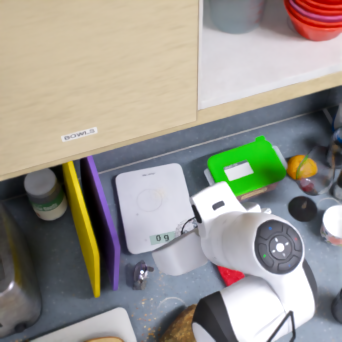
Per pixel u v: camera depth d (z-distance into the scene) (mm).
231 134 1459
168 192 1358
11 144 713
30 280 1166
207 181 1392
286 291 737
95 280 1139
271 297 750
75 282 1264
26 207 1364
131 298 1243
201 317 745
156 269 1277
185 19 630
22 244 1218
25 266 1159
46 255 1299
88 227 1070
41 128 706
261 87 818
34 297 1170
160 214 1328
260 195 1369
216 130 1421
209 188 856
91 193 1217
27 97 652
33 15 559
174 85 720
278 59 838
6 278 1070
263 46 852
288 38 860
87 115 713
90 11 578
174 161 1424
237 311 736
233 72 827
